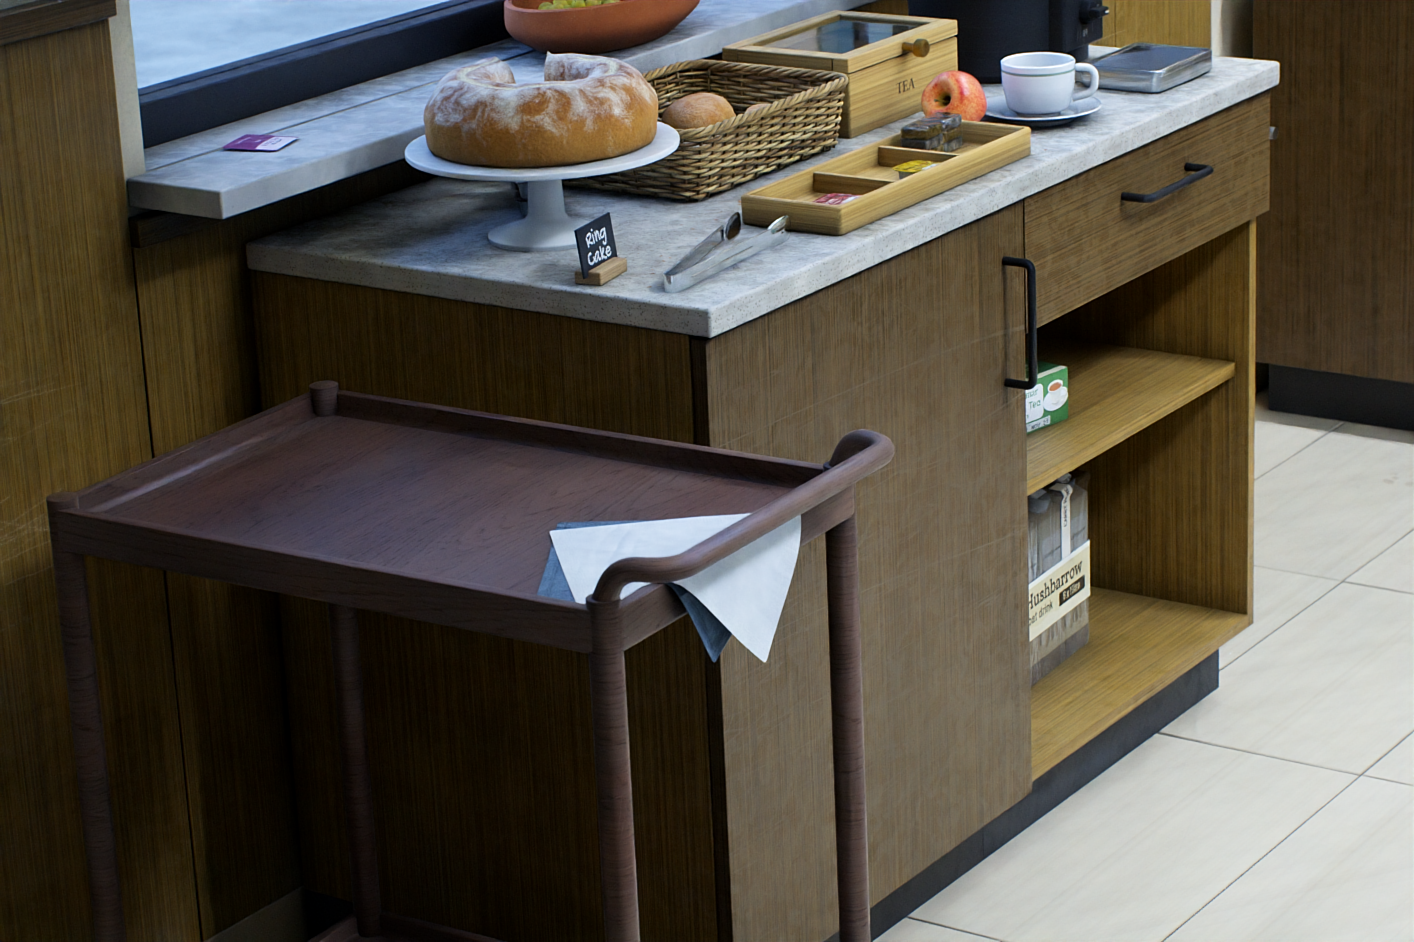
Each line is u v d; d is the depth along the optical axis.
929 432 3.700
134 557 3.144
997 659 3.901
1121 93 4.126
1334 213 5.458
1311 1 5.376
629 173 3.764
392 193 3.804
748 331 3.378
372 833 3.650
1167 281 4.419
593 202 3.723
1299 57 5.415
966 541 3.802
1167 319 4.435
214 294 3.610
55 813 3.524
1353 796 4.220
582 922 3.631
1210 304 4.393
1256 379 5.793
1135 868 4.053
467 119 3.456
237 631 3.718
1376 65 5.344
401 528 3.156
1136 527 4.553
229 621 3.704
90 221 3.443
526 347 3.448
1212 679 4.550
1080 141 3.897
